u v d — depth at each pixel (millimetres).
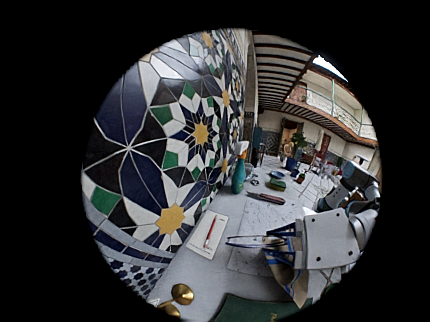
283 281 58
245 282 76
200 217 229
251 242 165
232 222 223
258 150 3546
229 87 185
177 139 104
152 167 75
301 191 1590
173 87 50
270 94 1991
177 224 132
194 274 83
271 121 3873
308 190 1617
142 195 63
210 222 211
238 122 408
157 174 85
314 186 1787
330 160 3141
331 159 3061
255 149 3242
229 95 209
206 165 214
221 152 290
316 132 2894
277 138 4320
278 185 355
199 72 64
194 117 120
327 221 55
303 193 1518
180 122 96
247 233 189
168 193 109
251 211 258
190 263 105
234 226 211
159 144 77
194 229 189
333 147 2605
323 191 1533
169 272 67
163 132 76
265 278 79
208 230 188
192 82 70
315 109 1641
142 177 62
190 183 164
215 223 210
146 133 53
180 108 83
